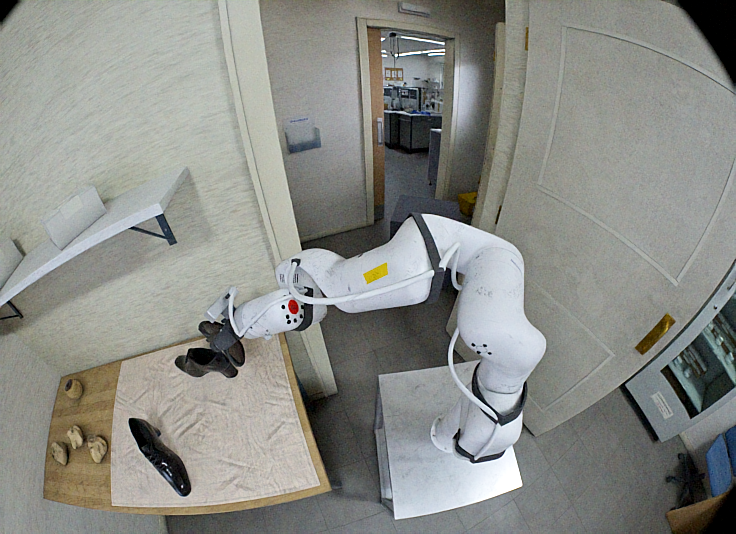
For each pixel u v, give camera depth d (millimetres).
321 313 491
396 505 501
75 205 281
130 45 233
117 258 531
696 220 222
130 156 398
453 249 275
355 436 1311
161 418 582
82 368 688
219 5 252
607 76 299
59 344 569
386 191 3552
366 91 1853
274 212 636
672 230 313
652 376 832
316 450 543
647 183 349
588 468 848
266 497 451
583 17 229
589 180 537
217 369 639
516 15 428
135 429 480
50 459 357
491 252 296
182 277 664
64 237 273
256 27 320
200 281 698
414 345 1731
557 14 290
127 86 293
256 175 550
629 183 408
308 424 594
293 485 476
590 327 701
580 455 933
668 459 536
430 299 293
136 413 582
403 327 1850
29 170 247
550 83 481
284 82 1608
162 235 518
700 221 209
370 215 2796
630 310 520
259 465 511
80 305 543
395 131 5092
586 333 723
